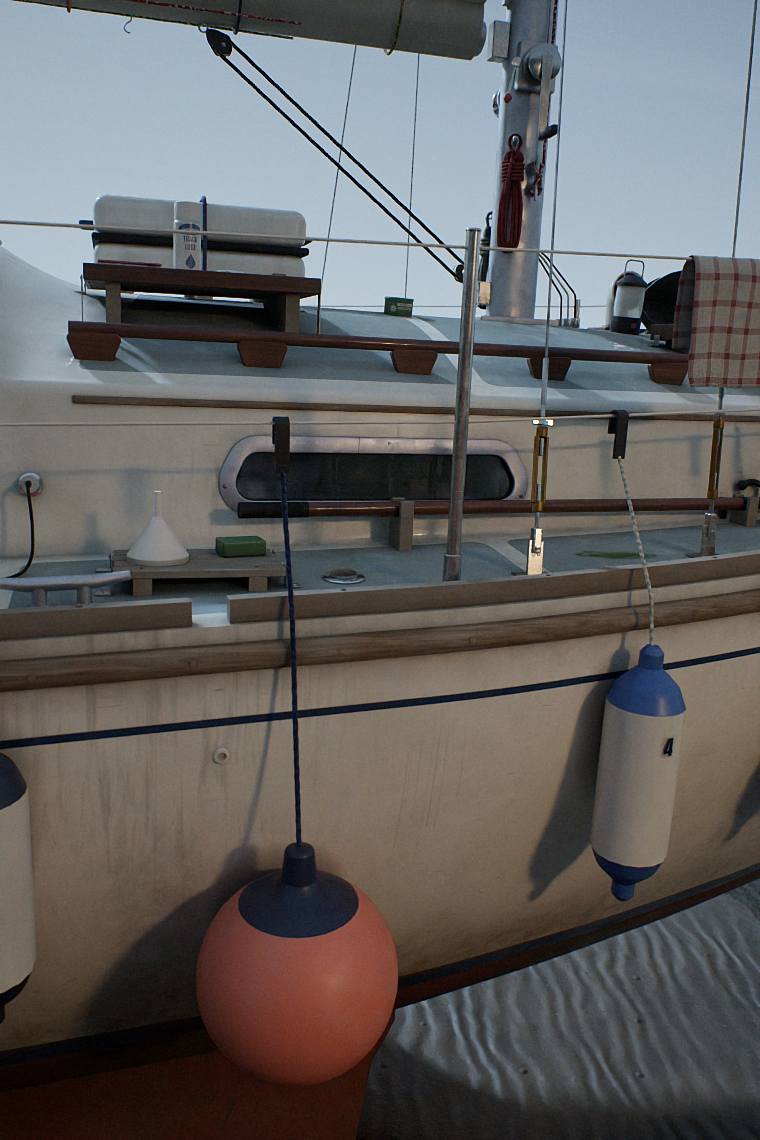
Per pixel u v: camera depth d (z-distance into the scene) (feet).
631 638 6.005
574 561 6.494
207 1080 8.402
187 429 6.377
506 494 7.177
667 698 5.686
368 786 5.624
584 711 6.026
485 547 6.765
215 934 5.119
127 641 4.912
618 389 7.688
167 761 5.154
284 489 5.167
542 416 6.127
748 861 8.490
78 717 4.926
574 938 7.975
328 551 6.514
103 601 5.342
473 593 5.510
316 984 4.816
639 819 5.814
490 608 5.545
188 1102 8.402
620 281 9.507
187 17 8.492
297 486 6.660
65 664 4.779
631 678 5.789
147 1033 6.443
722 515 7.861
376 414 6.768
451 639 5.422
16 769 4.653
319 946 4.899
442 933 6.645
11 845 4.575
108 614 4.871
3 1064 6.230
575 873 6.850
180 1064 8.288
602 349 8.539
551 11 9.224
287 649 5.124
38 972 5.547
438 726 5.636
